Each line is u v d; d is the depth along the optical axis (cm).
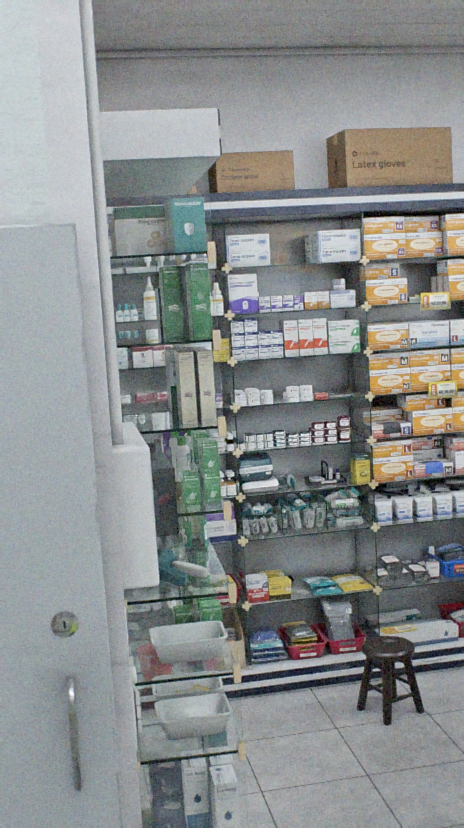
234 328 416.7
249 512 434.7
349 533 468.2
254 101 436.8
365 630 470.9
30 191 134.0
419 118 451.8
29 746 112.5
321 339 424.5
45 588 110.6
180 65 428.9
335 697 427.6
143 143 212.4
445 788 345.5
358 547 469.9
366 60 444.0
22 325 106.6
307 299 421.1
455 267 431.5
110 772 114.7
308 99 441.2
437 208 424.8
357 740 386.1
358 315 455.8
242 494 456.0
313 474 461.2
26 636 110.9
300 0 362.2
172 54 425.6
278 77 437.5
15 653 110.9
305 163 444.5
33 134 133.2
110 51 420.7
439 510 444.6
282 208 409.6
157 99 428.9
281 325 425.4
